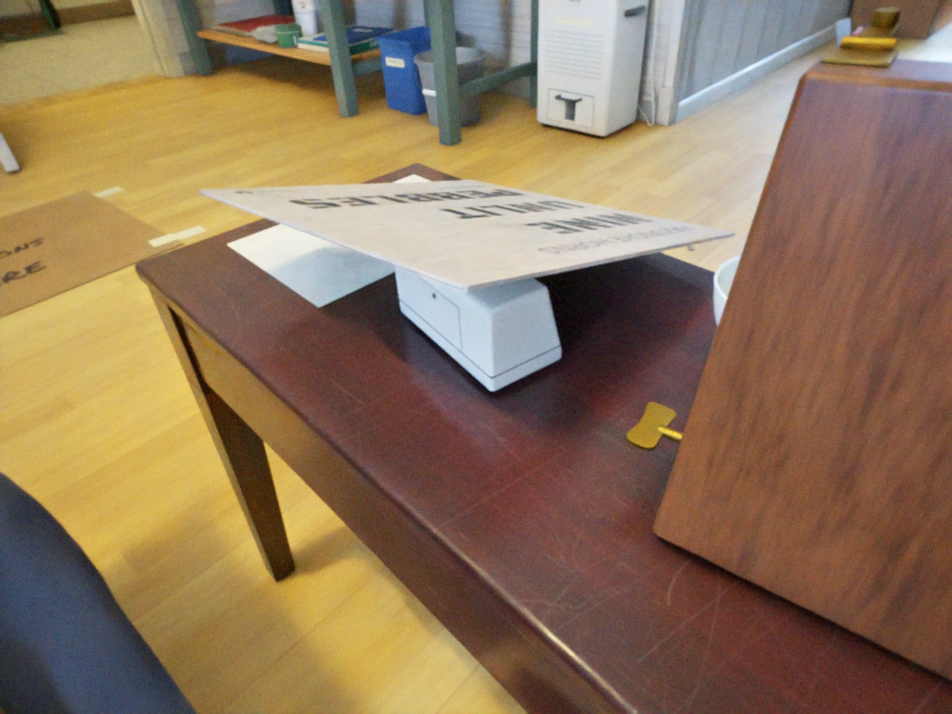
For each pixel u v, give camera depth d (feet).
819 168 0.706
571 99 7.217
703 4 7.152
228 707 2.457
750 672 0.896
